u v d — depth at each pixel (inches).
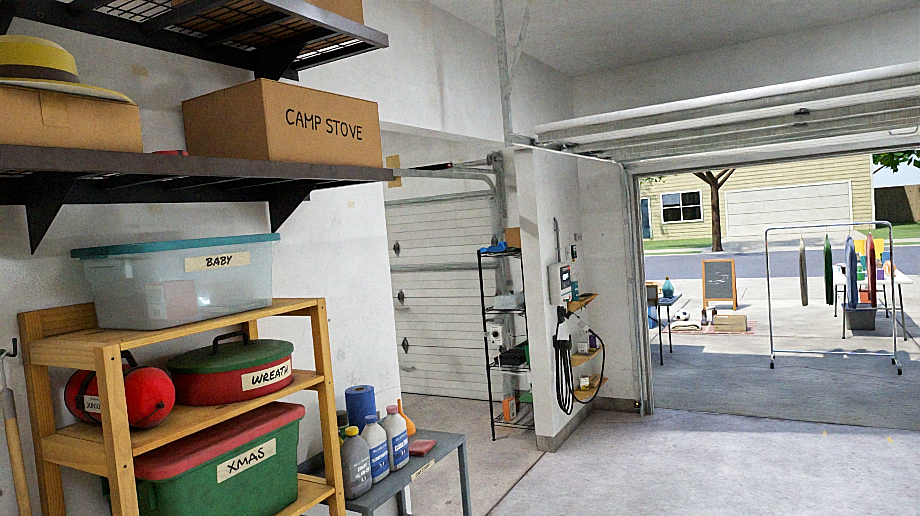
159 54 69.99
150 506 54.85
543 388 175.92
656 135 131.87
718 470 155.96
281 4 63.60
